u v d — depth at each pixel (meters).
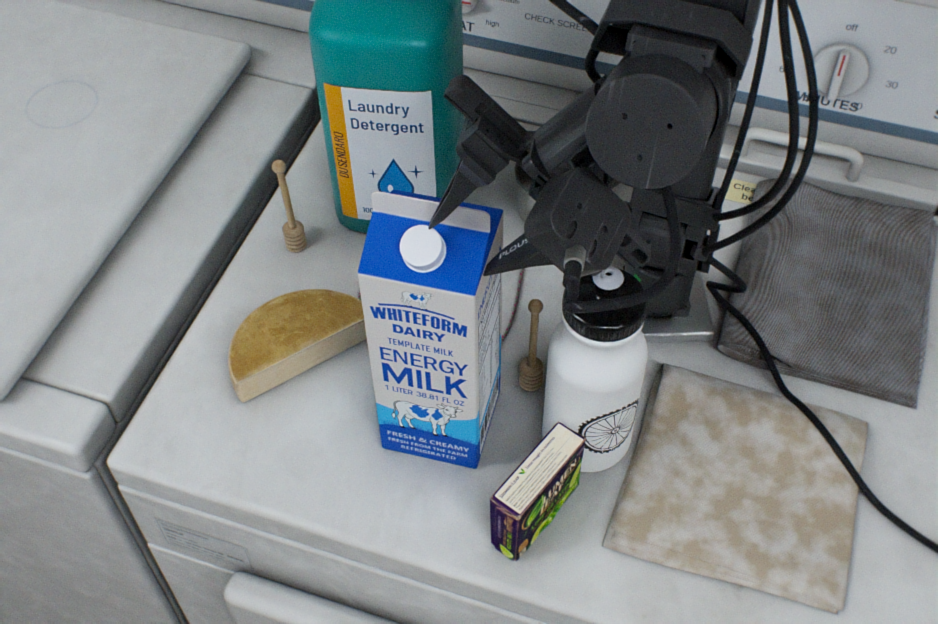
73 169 1.088
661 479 0.887
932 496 0.884
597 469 0.889
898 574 0.843
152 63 1.187
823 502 0.872
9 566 1.242
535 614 0.852
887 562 0.849
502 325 0.995
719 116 0.587
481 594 0.857
